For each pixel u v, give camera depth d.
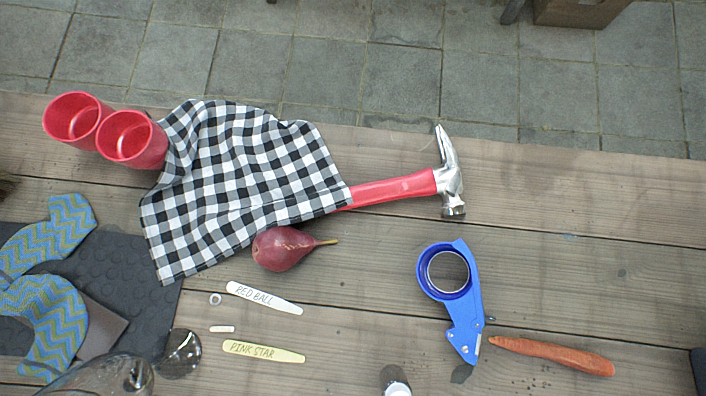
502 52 1.494
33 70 1.478
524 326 0.480
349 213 0.519
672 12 1.538
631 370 0.467
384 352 0.473
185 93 1.453
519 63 1.484
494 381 0.463
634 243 0.507
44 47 1.504
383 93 1.447
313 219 0.517
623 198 0.523
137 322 0.479
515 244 0.507
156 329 0.477
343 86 1.458
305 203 0.483
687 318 0.482
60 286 0.475
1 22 1.532
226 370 0.468
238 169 0.531
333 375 0.466
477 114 1.424
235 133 0.530
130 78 1.472
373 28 1.525
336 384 0.463
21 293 0.480
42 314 0.462
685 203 0.521
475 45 1.503
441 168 0.490
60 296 0.473
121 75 1.473
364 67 1.478
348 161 0.539
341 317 0.484
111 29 1.528
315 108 1.433
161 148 0.479
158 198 0.522
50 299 0.465
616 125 1.410
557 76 1.465
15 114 0.560
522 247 0.506
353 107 1.434
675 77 1.459
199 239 0.494
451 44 1.504
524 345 0.456
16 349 0.473
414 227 0.513
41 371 0.465
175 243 0.504
